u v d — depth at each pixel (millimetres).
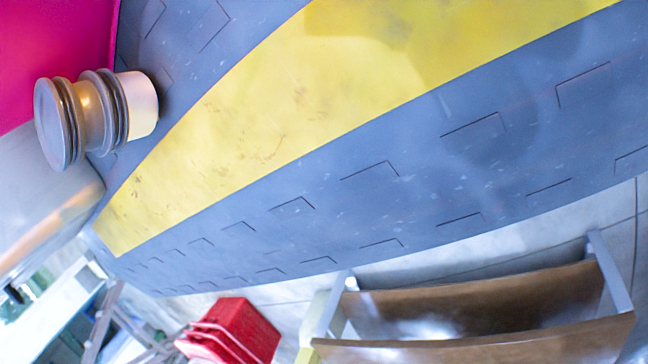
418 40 182
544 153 208
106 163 419
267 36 225
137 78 269
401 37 185
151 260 554
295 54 219
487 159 228
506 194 250
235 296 2062
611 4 112
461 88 193
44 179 367
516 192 246
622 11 113
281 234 370
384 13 181
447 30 171
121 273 711
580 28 135
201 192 349
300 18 202
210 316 1949
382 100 215
